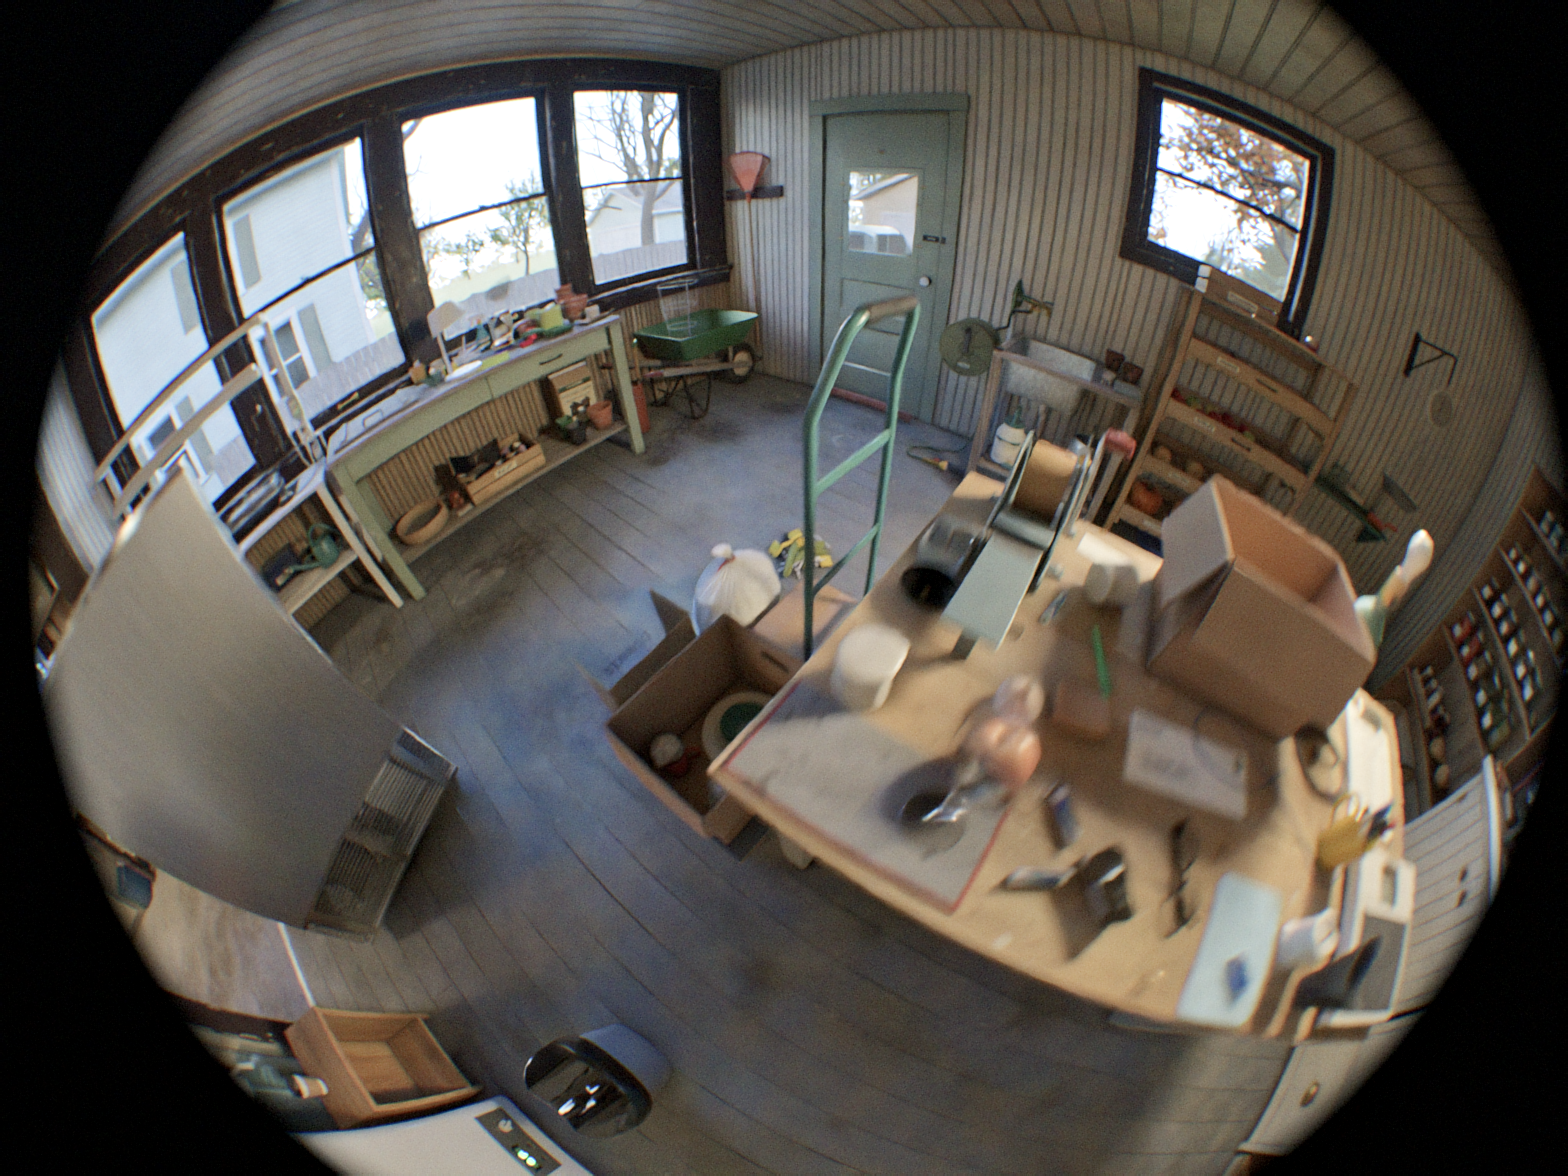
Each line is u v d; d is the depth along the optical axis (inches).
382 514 66.92
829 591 56.75
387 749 31.84
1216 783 14.58
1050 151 51.32
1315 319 33.92
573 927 32.99
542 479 94.20
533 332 65.93
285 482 45.53
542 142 57.14
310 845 18.71
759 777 17.40
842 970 31.70
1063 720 17.77
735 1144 15.27
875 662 18.39
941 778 17.18
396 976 20.88
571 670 57.84
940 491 88.50
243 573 15.76
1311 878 8.23
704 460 97.12
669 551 75.73
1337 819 9.74
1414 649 27.83
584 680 56.79
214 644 12.50
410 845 32.72
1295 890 8.33
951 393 101.82
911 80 54.24
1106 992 8.94
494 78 35.84
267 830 14.03
